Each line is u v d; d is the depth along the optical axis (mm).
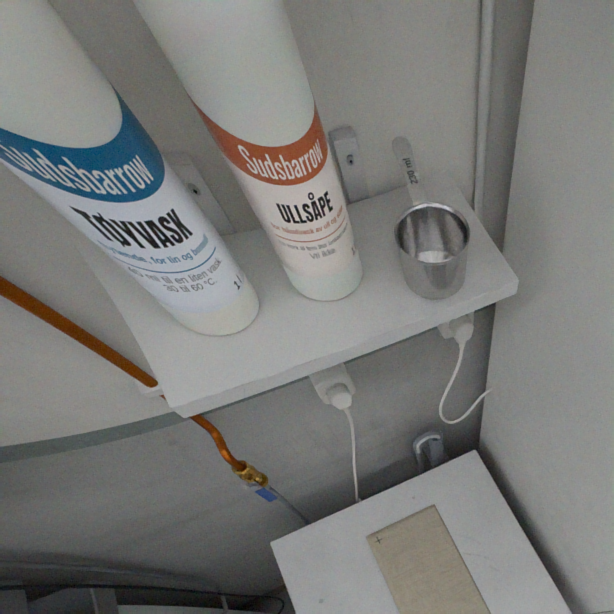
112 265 468
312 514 1266
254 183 365
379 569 1029
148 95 430
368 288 478
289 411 804
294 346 448
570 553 951
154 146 354
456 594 1008
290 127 341
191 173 452
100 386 610
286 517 1200
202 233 379
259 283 474
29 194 459
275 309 463
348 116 476
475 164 571
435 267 432
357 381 819
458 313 486
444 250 495
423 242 485
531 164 508
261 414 777
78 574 999
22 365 568
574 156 446
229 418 749
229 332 442
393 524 1066
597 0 398
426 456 1286
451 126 526
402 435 1094
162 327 448
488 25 478
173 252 370
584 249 476
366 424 967
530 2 504
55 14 323
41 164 330
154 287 395
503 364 820
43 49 310
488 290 482
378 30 454
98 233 361
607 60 395
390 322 463
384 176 528
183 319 428
